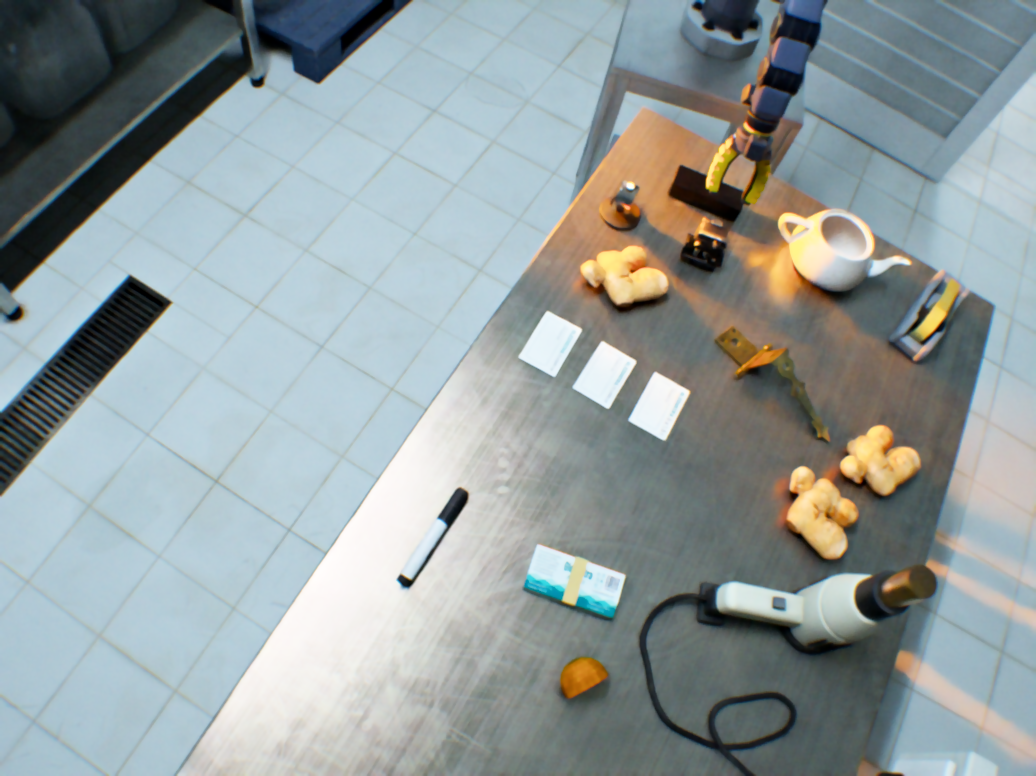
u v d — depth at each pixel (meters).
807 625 0.876
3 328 1.771
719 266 1.161
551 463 0.984
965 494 1.975
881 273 1.147
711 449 1.026
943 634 1.794
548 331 1.064
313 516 1.700
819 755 0.870
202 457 1.717
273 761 0.784
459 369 1.022
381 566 0.896
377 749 0.807
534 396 1.021
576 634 0.895
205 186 2.037
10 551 1.555
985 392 2.133
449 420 0.989
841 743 0.880
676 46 1.482
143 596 1.564
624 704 0.867
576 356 1.057
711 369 1.081
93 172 2.005
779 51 0.915
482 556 0.919
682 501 0.988
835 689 0.908
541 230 2.134
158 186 2.015
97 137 1.794
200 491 1.682
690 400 1.054
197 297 1.889
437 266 2.033
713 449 1.027
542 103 2.350
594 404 1.030
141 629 1.534
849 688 0.911
